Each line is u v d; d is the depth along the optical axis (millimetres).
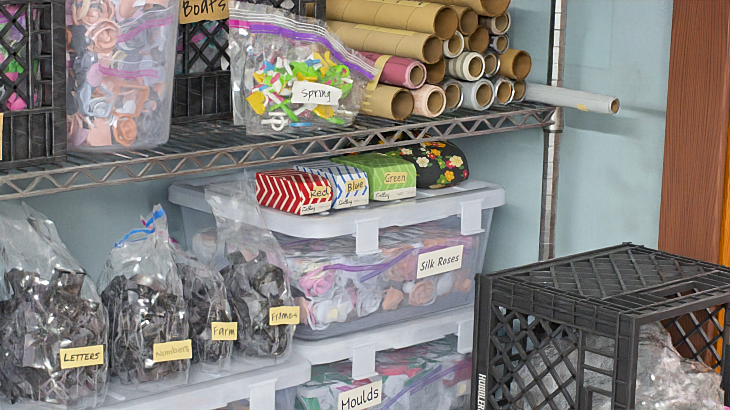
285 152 2903
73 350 2126
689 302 2239
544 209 2656
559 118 2622
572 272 2385
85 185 2055
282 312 2343
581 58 2758
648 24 2651
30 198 2576
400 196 2559
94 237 2667
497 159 2920
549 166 2640
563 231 2830
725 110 2550
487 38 2519
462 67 2469
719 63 2541
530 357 2299
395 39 2440
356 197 2498
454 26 2443
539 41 2819
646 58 2662
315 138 2291
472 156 2963
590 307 2215
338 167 2525
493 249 2953
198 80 2339
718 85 2547
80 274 2151
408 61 2408
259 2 2382
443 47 2453
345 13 2540
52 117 2013
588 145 2769
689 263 2452
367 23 2513
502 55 2556
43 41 2038
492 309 2344
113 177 2672
